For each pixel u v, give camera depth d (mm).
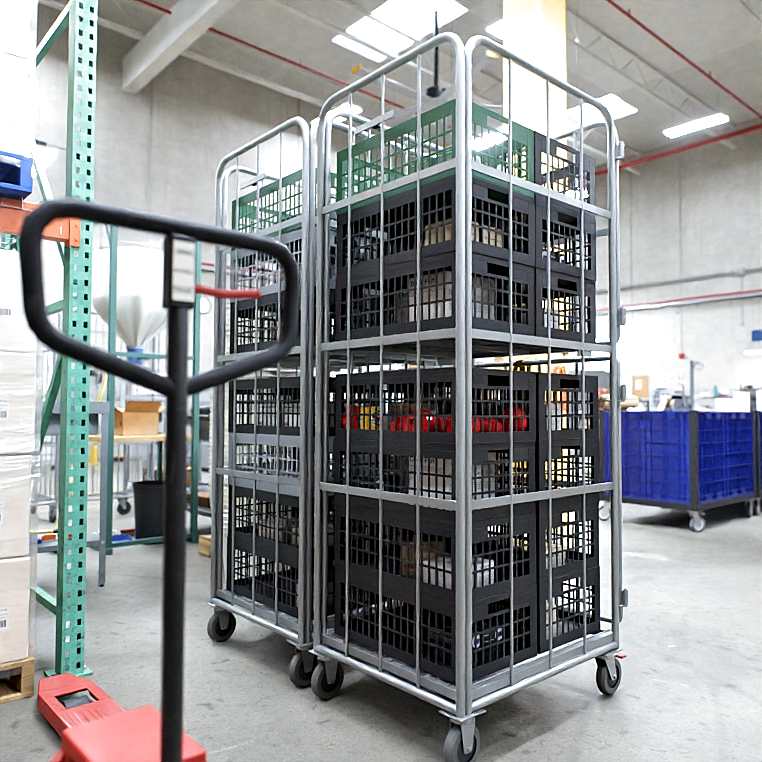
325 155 2306
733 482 5753
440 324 1912
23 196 2321
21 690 2218
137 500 4757
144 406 4816
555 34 5576
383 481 2148
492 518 1929
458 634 1759
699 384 17129
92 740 1069
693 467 5257
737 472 5807
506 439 1975
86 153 2472
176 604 961
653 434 5527
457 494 1775
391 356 2487
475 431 1886
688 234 17446
